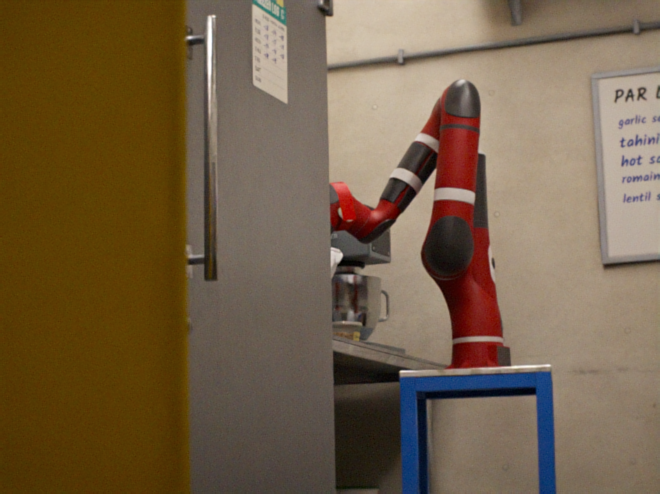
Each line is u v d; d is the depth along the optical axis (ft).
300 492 10.269
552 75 15.888
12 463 2.281
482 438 15.584
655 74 15.407
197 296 9.125
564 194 15.642
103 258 2.386
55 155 2.394
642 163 15.323
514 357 15.586
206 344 9.179
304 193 10.776
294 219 10.573
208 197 8.993
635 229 15.250
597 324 15.297
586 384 15.245
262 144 10.182
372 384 16.147
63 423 2.317
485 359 13.023
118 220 2.405
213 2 9.659
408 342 16.062
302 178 10.766
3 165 2.365
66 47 2.433
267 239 10.129
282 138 10.499
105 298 2.375
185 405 2.420
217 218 9.007
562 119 15.772
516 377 12.673
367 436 16.078
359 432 16.120
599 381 15.197
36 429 2.303
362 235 13.205
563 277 15.512
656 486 14.800
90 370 2.346
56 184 2.386
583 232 15.501
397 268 16.239
